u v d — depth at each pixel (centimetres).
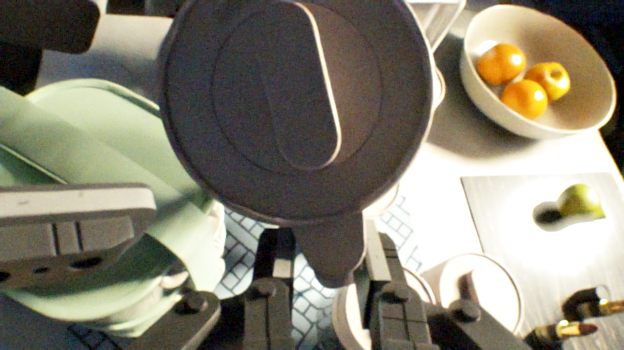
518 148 65.9
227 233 49.9
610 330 53.9
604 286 56.8
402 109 12.3
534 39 72.7
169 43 11.8
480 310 10.9
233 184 12.4
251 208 12.5
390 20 12.1
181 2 98.4
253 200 12.4
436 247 54.8
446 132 64.5
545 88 65.5
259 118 12.3
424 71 12.2
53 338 41.5
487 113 62.1
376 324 11.5
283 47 11.2
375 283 11.9
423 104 12.3
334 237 12.5
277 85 11.3
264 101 12.2
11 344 40.6
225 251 48.8
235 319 10.7
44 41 11.9
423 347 9.1
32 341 41.0
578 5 232.0
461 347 10.6
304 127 11.4
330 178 12.4
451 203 58.5
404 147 12.4
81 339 41.8
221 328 10.4
